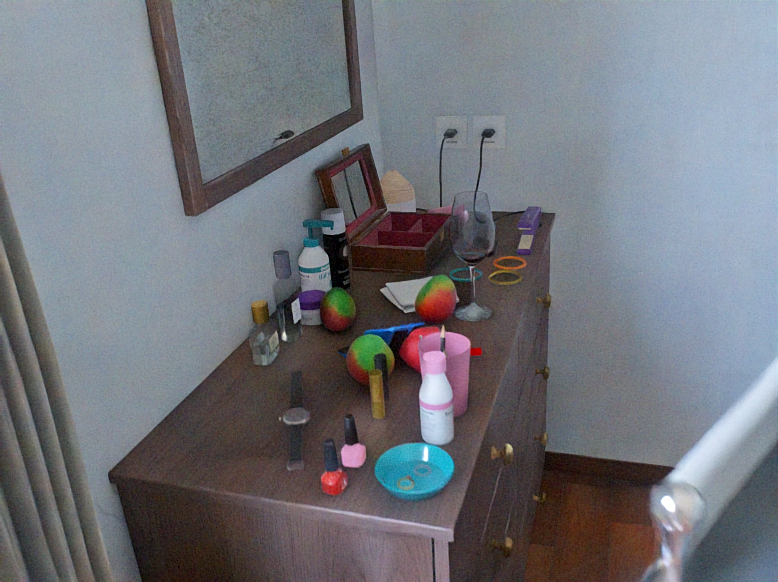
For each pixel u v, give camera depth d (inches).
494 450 44.45
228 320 49.31
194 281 45.04
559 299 78.99
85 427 36.43
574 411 83.99
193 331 45.28
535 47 69.40
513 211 76.60
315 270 54.58
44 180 32.84
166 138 41.38
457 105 73.91
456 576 35.93
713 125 67.38
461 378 39.66
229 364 48.28
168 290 42.47
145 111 39.42
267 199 53.65
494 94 72.34
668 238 72.79
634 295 76.23
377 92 75.72
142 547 40.37
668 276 74.33
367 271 61.54
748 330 74.04
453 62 72.31
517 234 68.03
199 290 45.64
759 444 20.14
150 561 40.66
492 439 44.54
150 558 40.55
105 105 36.37
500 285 57.28
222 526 37.63
